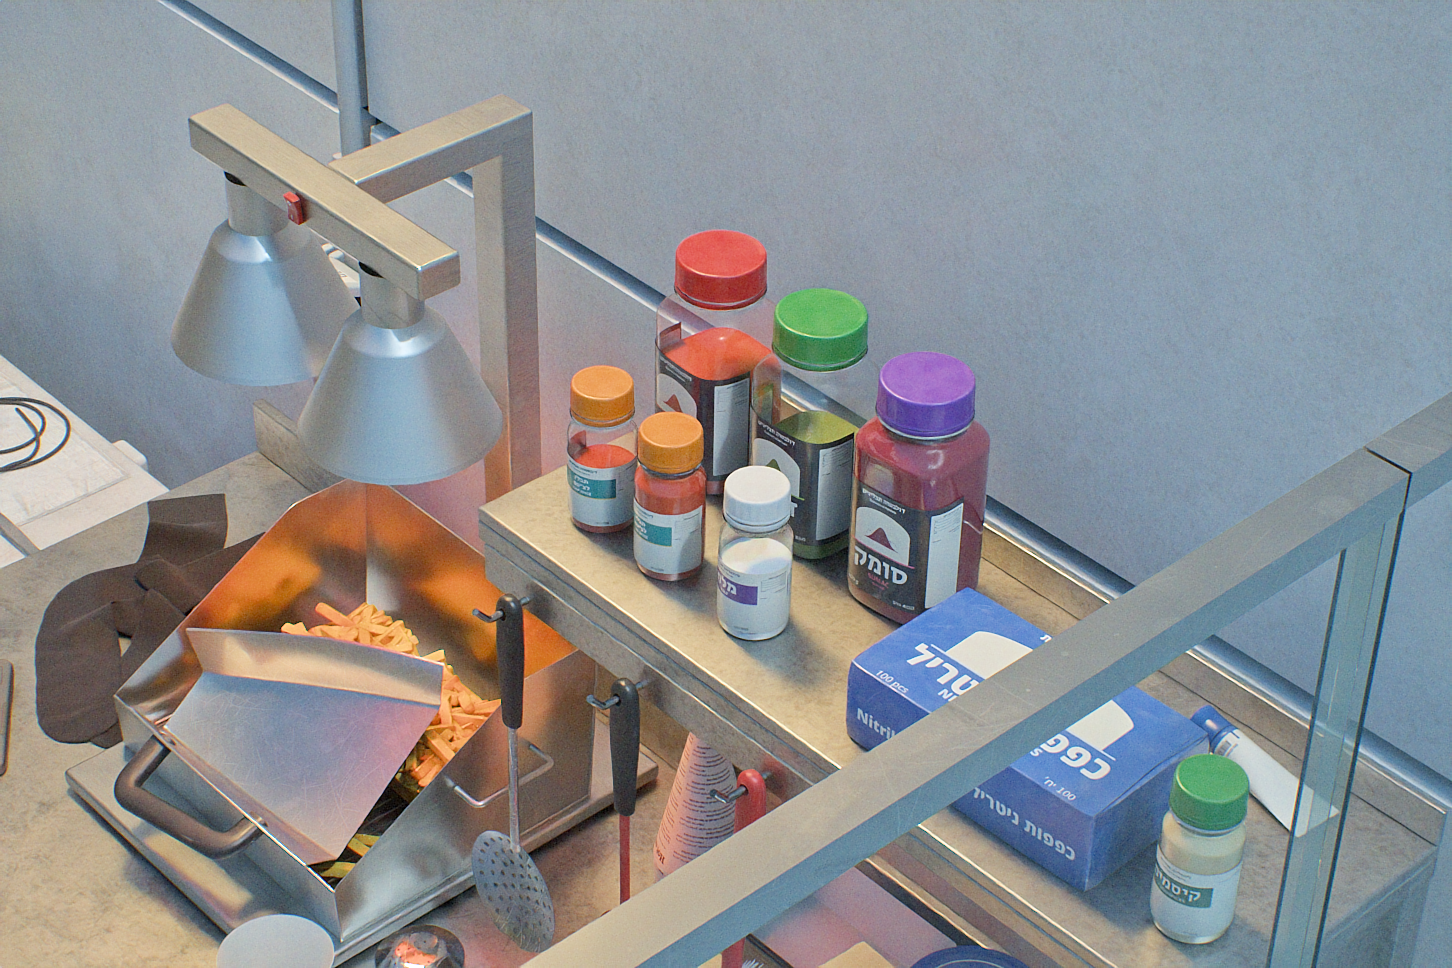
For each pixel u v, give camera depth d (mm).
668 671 2026
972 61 2005
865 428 1987
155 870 2448
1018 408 2114
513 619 2117
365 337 2154
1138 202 1936
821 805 947
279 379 2271
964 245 2088
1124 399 2024
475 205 2329
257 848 2404
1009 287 2069
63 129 3140
